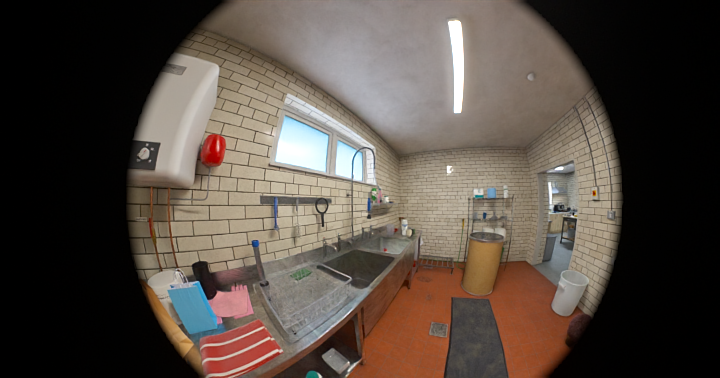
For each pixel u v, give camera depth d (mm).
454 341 639
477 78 691
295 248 892
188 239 217
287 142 999
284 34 317
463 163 2441
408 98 1233
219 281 327
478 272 1279
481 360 312
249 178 597
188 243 213
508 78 498
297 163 1118
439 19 266
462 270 2008
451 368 362
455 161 2536
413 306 1317
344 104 1351
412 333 876
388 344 765
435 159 2778
